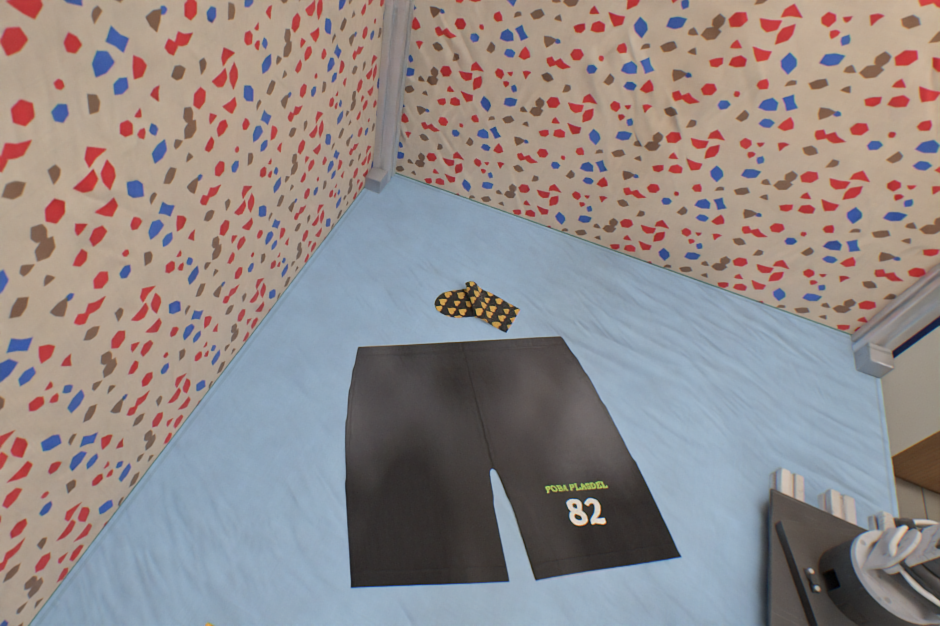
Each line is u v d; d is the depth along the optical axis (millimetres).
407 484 816
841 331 1026
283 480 817
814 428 899
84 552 744
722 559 767
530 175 1116
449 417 887
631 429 887
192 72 591
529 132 1055
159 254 654
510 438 868
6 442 543
